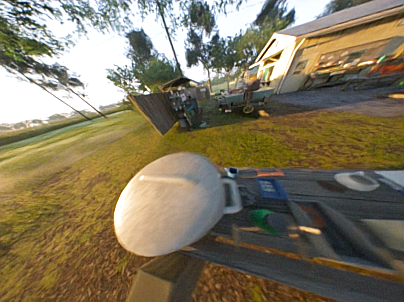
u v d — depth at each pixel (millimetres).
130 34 11953
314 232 358
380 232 352
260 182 631
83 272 850
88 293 745
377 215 410
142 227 145
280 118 2771
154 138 3363
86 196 1628
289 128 2220
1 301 797
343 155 1347
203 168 226
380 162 1167
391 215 403
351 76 4391
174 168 245
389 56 3953
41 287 821
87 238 1075
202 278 703
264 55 6552
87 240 1058
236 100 3456
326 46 3978
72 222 1276
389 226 331
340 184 536
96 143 4182
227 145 2115
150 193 194
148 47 13535
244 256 235
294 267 215
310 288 174
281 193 534
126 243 134
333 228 401
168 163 269
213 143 2302
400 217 393
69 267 896
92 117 19915
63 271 880
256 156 1657
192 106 4256
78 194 1706
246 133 2407
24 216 1518
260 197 558
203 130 3117
